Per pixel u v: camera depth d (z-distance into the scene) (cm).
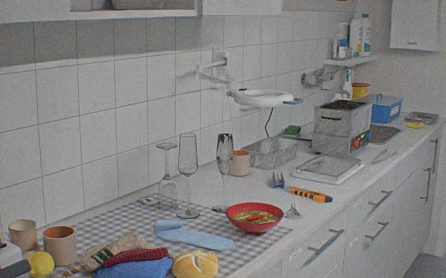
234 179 196.6
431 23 296.8
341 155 223.3
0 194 136.6
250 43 230.6
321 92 300.9
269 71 247.8
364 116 232.0
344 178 195.7
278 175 193.4
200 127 208.7
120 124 171.7
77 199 160.3
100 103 163.0
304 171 206.1
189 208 167.7
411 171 260.9
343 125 220.3
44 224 150.6
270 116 236.0
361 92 323.6
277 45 250.8
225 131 223.9
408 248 284.3
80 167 159.7
